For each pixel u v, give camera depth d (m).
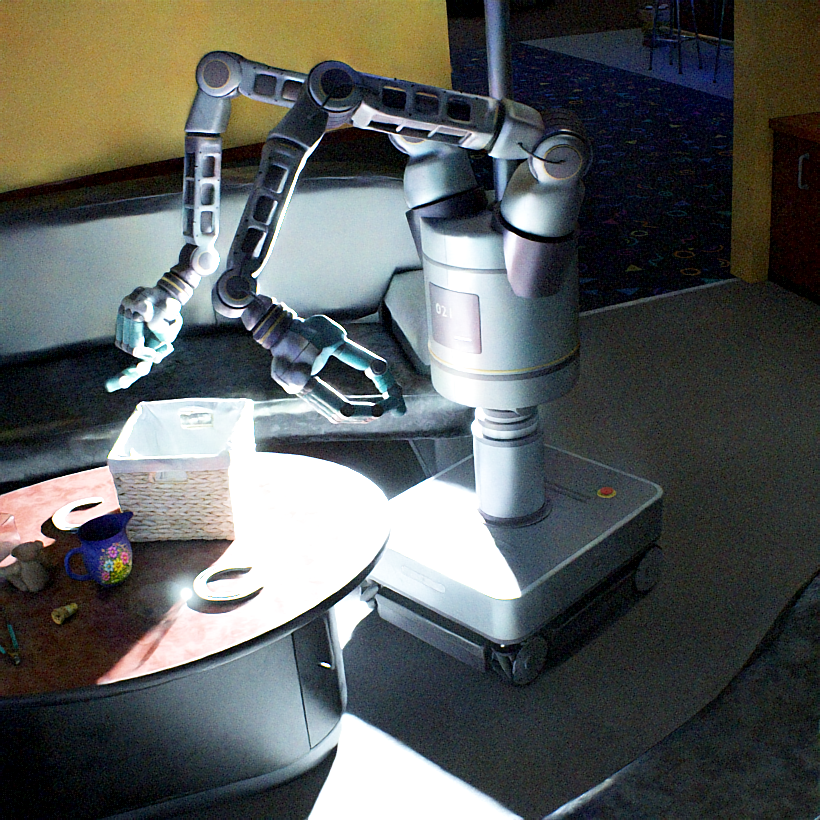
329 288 3.658
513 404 2.629
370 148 4.083
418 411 3.236
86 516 2.563
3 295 3.486
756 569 3.097
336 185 3.558
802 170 4.573
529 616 2.652
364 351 2.178
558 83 9.174
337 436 3.309
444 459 3.478
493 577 2.679
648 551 2.989
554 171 2.343
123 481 2.380
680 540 3.257
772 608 2.936
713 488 3.492
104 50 3.599
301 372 2.096
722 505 3.402
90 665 2.079
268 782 2.481
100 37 3.578
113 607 2.241
